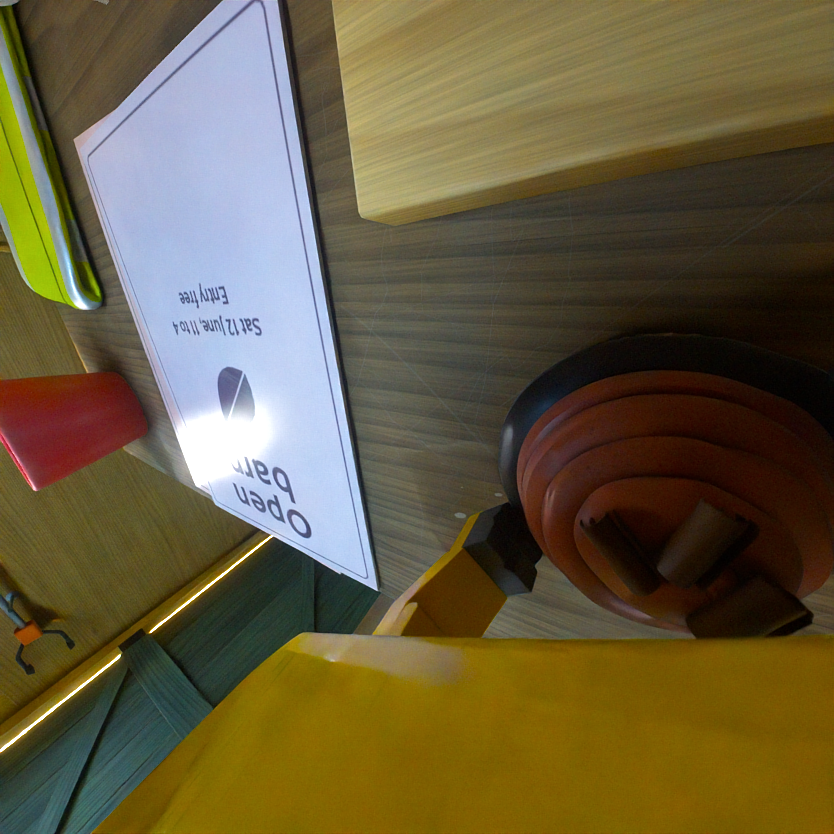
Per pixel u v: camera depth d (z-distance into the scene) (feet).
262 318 0.502
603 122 0.187
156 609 3.708
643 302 0.261
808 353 0.222
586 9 0.171
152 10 0.400
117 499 3.365
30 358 2.650
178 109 0.425
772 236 0.210
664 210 0.233
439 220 0.320
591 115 0.188
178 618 3.726
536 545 0.271
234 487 0.827
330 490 0.591
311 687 0.174
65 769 2.401
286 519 0.737
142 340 0.798
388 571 0.622
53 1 0.500
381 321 0.404
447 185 0.245
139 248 0.620
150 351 0.797
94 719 2.733
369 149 0.265
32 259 0.926
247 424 0.659
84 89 0.544
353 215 0.367
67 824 2.141
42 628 2.923
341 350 0.459
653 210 0.236
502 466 0.255
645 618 0.166
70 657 3.140
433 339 0.376
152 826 0.164
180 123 0.433
